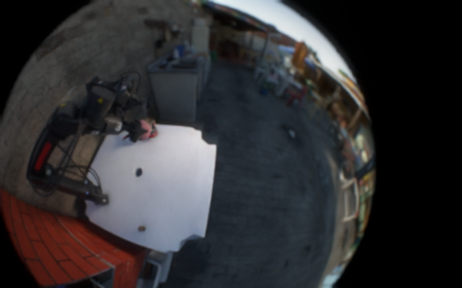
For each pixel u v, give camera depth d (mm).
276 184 1303
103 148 690
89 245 334
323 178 1248
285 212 1119
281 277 678
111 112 253
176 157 638
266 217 1127
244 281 783
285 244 920
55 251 128
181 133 712
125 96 244
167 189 561
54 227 249
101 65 492
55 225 266
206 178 581
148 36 738
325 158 1452
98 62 450
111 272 251
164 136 706
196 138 692
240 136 1659
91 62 395
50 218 276
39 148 124
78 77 372
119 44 504
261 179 1347
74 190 308
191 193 550
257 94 2310
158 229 477
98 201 437
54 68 160
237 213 1184
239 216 1167
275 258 859
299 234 933
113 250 422
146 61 974
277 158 1478
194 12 1216
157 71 1070
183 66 1022
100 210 508
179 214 508
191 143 677
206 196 541
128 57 697
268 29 1369
